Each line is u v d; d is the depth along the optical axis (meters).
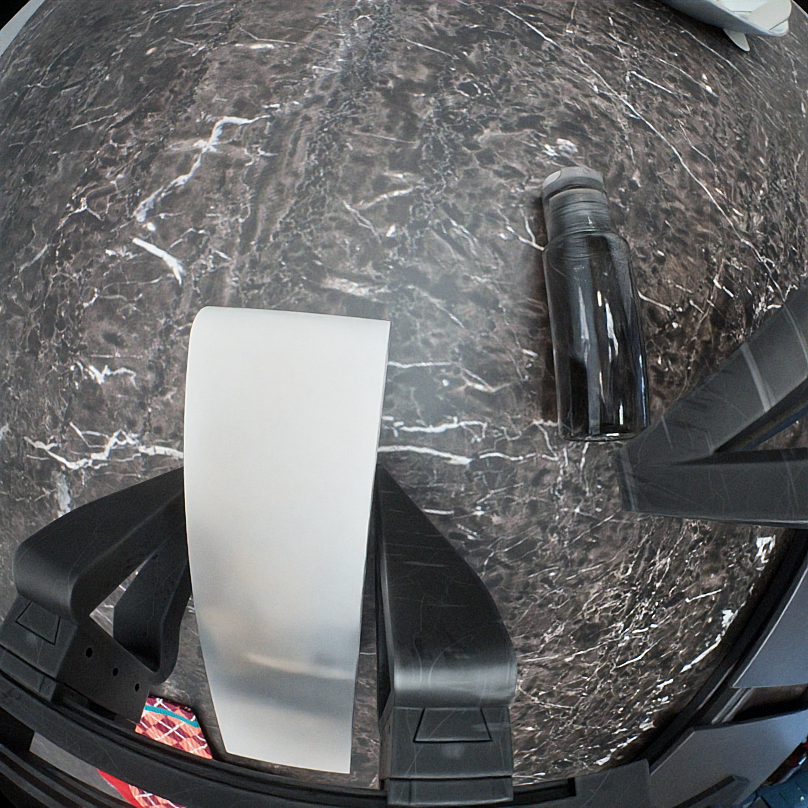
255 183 0.137
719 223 0.149
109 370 0.142
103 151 0.127
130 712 0.058
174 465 0.149
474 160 0.140
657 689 0.183
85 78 0.117
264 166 0.136
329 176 0.138
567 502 0.160
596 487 0.160
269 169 0.136
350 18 0.126
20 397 0.139
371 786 0.180
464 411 0.153
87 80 0.118
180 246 0.138
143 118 0.127
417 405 0.151
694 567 0.171
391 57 0.131
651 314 0.152
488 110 0.137
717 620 0.179
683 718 0.184
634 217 0.147
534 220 0.145
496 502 0.158
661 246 0.149
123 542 0.064
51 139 0.121
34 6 0.087
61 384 0.140
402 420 0.152
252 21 0.123
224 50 0.125
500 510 0.159
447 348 0.149
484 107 0.137
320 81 0.131
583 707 0.179
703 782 0.169
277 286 0.143
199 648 0.160
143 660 0.074
